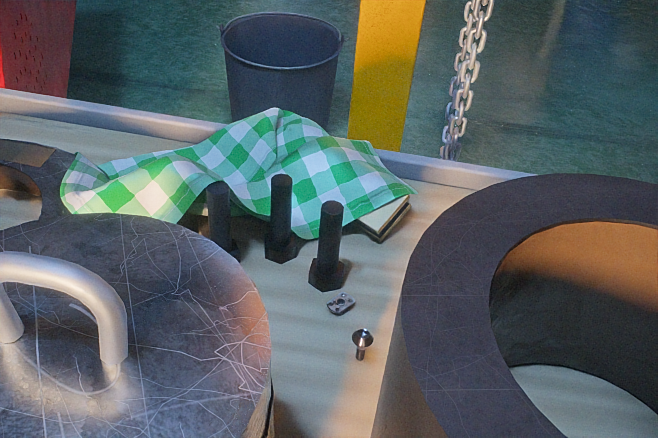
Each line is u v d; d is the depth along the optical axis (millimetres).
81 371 226
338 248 450
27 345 233
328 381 410
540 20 2417
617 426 399
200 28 2171
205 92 1860
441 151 733
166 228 286
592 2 2590
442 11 2419
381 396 339
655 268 359
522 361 424
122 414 214
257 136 553
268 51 1714
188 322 245
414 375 261
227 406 220
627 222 347
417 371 262
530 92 1992
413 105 1885
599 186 367
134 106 1779
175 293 256
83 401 217
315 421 388
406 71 963
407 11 904
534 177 370
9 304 228
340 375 414
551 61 2164
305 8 2354
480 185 570
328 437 380
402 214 514
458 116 618
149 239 278
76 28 2109
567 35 2332
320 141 536
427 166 568
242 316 250
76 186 461
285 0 2396
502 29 2333
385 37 934
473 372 264
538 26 2374
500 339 393
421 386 257
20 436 206
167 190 451
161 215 452
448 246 320
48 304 247
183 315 248
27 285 254
